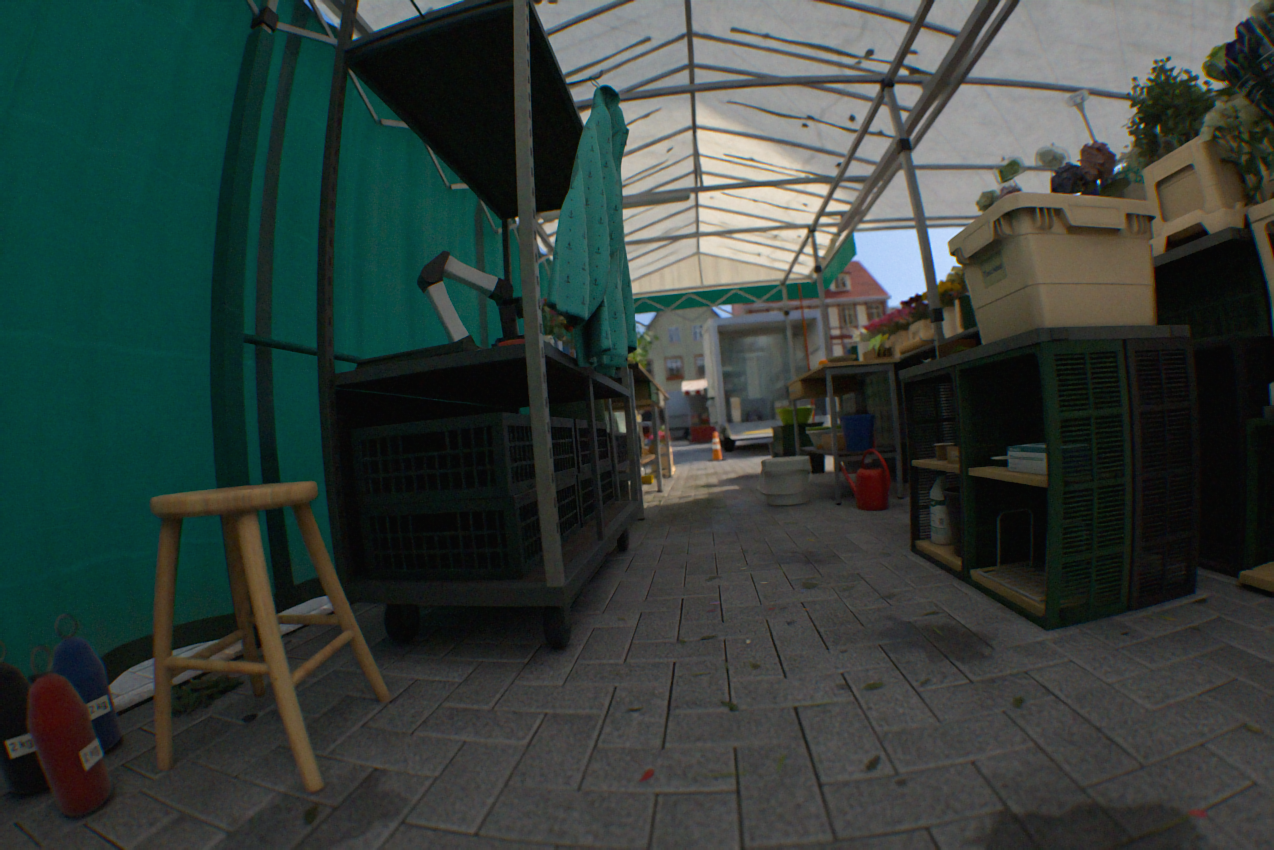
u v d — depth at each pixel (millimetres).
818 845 470
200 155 1047
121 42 746
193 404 1075
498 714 855
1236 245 767
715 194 4812
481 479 1684
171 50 876
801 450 3928
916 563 1501
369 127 1858
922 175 3522
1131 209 808
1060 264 874
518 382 1580
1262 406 810
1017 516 1217
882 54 2288
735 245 6050
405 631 1209
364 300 1870
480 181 1985
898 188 3779
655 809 583
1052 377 848
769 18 2285
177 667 609
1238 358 760
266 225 1327
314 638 1251
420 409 1542
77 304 767
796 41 2404
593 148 1272
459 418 1089
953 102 2499
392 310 2116
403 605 1205
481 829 546
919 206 2300
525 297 1006
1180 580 800
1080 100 1085
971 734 608
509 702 902
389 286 2090
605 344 1241
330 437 1081
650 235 5492
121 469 865
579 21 2210
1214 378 1016
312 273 1594
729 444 10742
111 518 833
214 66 1041
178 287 1026
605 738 763
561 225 1147
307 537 822
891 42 2177
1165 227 913
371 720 822
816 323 10055
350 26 1080
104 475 825
